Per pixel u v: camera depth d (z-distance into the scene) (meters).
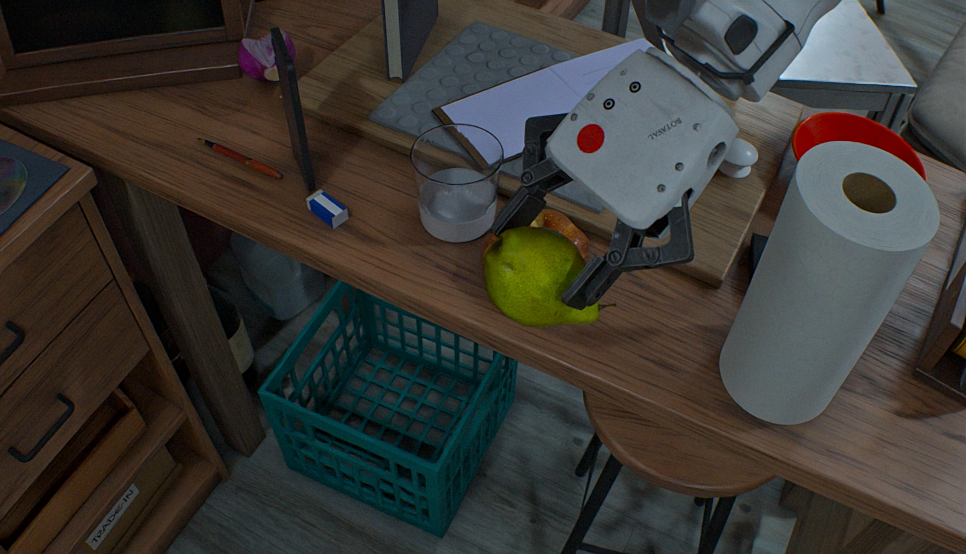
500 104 0.899
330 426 1.256
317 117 0.918
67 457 1.193
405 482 1.304
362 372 1.646
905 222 0.508
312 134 0.905
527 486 1.487
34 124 0.928
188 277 1.133
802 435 0.662
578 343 0.724
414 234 0.807
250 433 1.480
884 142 0.858
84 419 1.040
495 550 1.405
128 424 1.185
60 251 0.892
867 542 0.766
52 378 0.954
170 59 0.969
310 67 0.990
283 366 1.328
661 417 0.692
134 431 1.205
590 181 0.529
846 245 0.502
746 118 0.912
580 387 0.722
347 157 0.880
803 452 0.651
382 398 1.607
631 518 1.445
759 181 0.842
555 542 1.415
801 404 0.642
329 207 0.808
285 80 0.749
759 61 0.475
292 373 1.372
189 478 1.401
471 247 0.796
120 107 0.942
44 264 0.875
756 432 0.664
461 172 0.823
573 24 1.031
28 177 0.856
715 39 0.452
